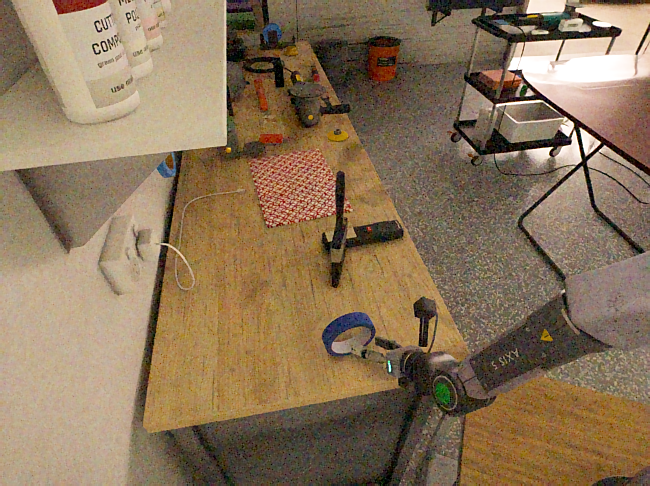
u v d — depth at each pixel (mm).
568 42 4897
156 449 750
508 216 2404
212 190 1135
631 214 2396
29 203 456
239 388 692
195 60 491
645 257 299
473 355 424
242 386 695
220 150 1236
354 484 1248
